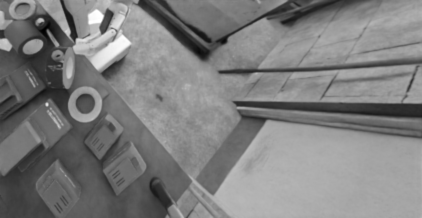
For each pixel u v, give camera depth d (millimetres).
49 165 402
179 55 1468
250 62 1440
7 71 494
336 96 743
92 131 388
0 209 355
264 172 828
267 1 884
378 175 560
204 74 1400
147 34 1551
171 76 1394
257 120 1127
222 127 1241
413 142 563
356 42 901
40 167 400
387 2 967
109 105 455
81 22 685
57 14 1641
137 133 428
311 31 1282
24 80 461
